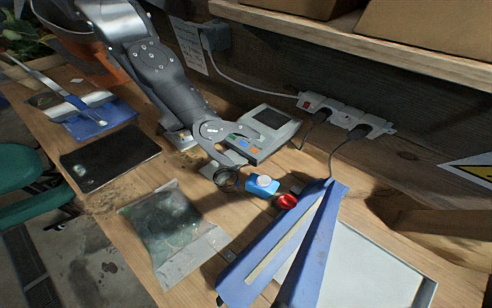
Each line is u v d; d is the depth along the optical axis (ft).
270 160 1.867
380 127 1.145
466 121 0.912
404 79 0.938
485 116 0.849
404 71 0.910
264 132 1.497
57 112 2.078
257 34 1.025
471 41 0.464
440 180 1.294
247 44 1.432
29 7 4.683
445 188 1.322
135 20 0.658
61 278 3.396
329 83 1.240
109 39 0.655
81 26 2.162
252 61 1.549
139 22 0.668
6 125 5.918
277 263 1.143
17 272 3.469
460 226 1.049
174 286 1.234
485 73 0.472
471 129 0.926
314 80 1.299
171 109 0.841
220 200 1.607
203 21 1.541
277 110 1.652
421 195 1.544
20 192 4.467
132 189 1.677
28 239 3.837
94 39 1.834
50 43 2.768
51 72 2.958
